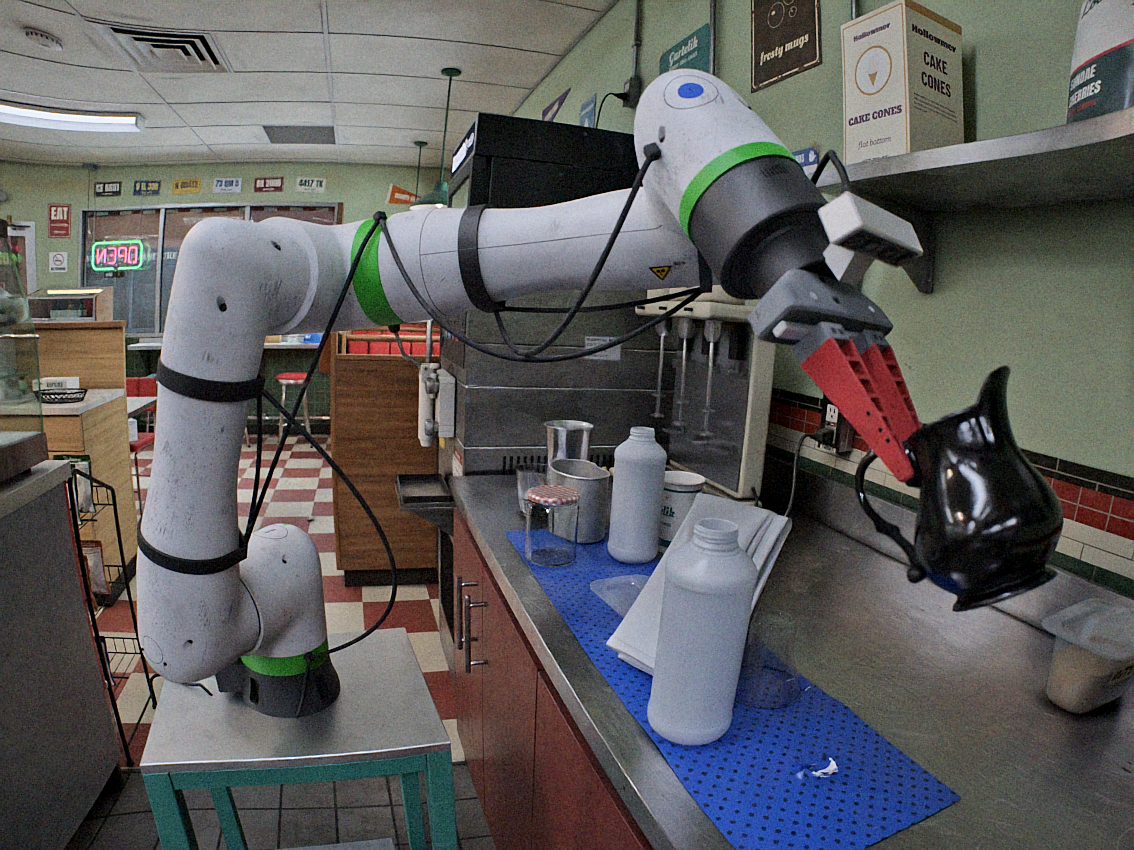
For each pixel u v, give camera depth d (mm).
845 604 901
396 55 3009
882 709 617
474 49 2966
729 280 435
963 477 298
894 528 349
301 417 5649
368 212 5793
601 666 717
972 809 438
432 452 2768
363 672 903
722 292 1235
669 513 1077
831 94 1239
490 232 608
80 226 4786
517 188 2027
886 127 870
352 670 903
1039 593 782
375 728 768
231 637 617
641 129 470
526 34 2770
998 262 884
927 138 842
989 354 917
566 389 1614
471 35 2780
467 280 617
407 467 2742
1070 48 716
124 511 2427
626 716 619
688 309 1265
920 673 687
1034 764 487
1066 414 774
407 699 848
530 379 1577
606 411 1661
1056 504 273
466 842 1349
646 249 574
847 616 860
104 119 3373
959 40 836
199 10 2214
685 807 479
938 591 939
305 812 1354
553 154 2042
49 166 4570
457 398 1651
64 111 3269
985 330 923
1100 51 541
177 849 623
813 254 388
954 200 880
